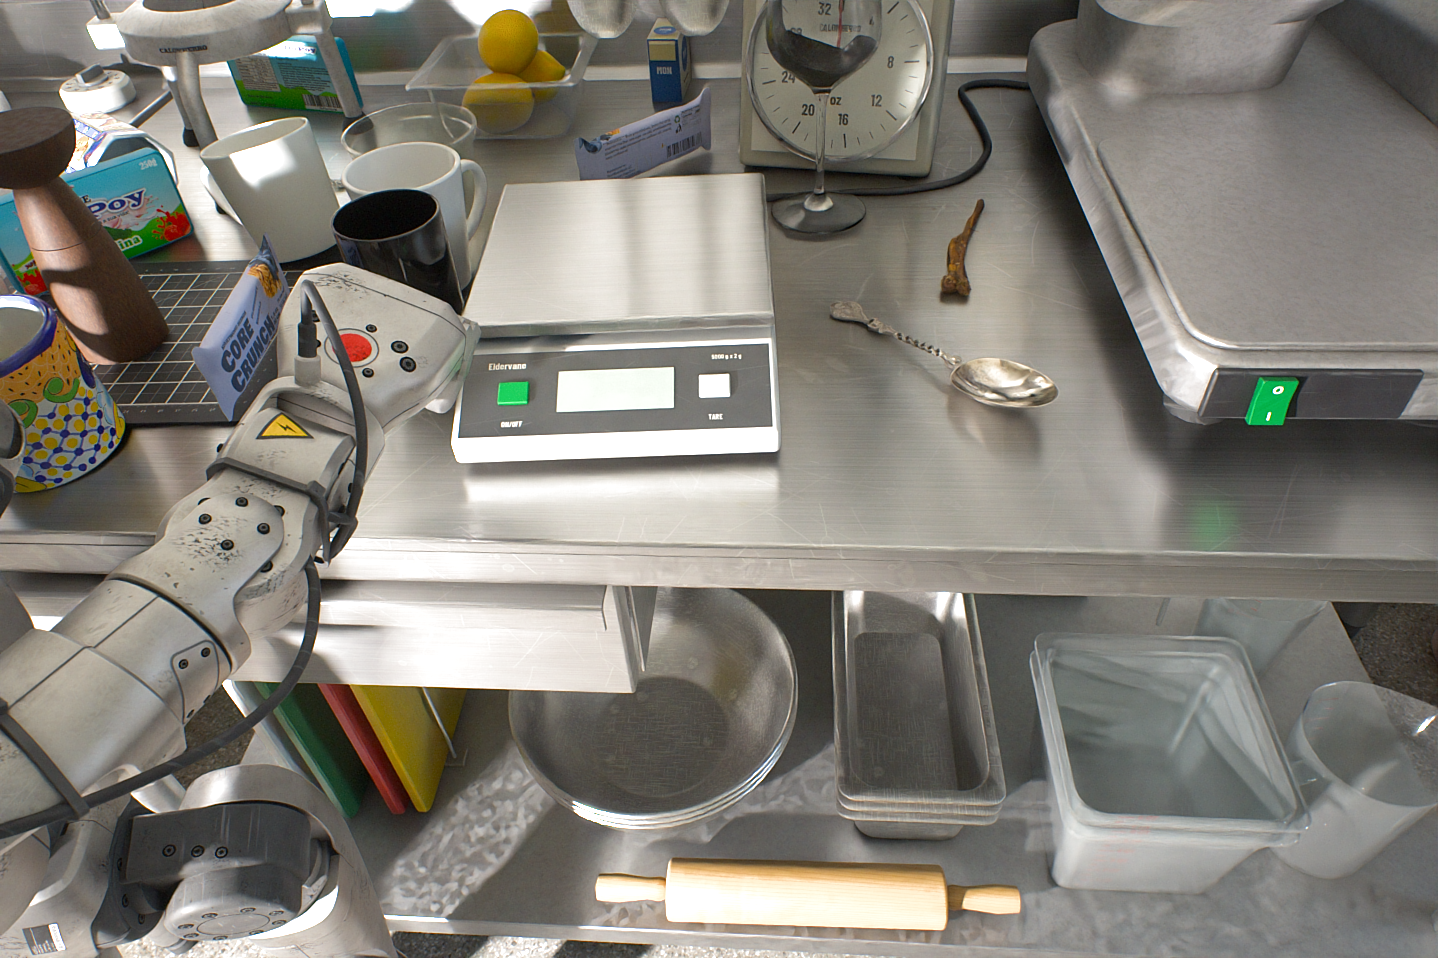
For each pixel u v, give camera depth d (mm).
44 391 593
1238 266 615
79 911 600
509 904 1080
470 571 597
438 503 602
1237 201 676
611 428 602
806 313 737
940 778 1117
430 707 1134
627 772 1163
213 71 1136
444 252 665
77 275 676
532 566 590
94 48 1127
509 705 1106
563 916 1067
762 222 702
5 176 615
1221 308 582
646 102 1049
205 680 359
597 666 700
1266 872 1067
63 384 604
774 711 1157
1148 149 741
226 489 395
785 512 582
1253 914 1035
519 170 941
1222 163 718
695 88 1071
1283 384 546
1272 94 818
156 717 334
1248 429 617
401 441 647
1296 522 557
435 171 765
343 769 1124
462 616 613
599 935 1071
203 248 855
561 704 1200
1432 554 535
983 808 1007
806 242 815
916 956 1052
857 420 642
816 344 707
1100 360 677
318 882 762
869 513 578
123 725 324
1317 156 720
